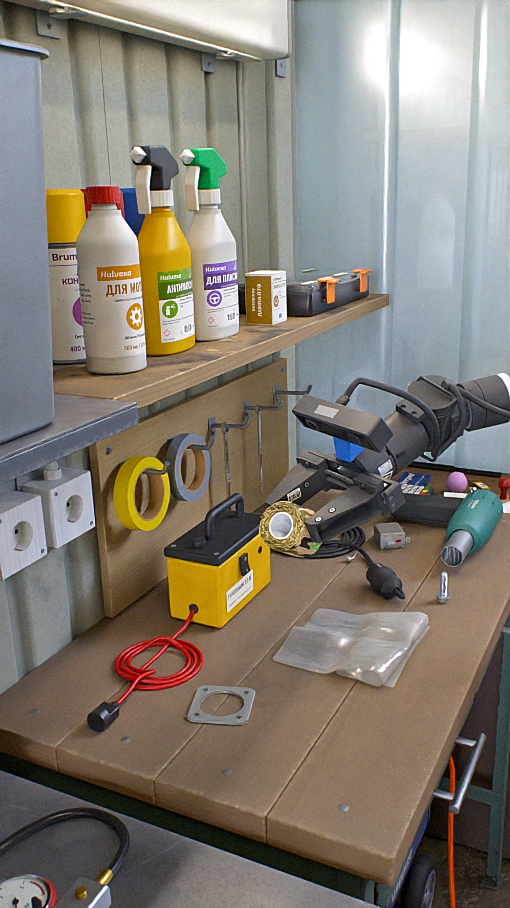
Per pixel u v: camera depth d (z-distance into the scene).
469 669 1.100
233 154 1.468
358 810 0.856
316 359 1.942
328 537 0.851
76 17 1.004
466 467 2.231
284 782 0.900
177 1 1.097
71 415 0.682
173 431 1.356
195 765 0.931
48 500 1.054
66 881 0.804
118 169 1.178
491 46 2.599
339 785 0.893
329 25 1.775
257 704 1.038
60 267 0.958
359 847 0.809
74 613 1.223
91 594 1.236
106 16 1.057
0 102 0.550
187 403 1.386
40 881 0.771
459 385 0.963
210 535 1.231
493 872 1.867
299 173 1.724
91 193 0.886
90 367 0.936
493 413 0.945
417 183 2.095
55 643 1.172
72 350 0.988
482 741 1.078
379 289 2.089
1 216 0.567
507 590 1.310
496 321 2.843
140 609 1.285
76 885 0.766
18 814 0.893
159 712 1.028
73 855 0.835
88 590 1.228
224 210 1.462
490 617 1.230
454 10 2.472
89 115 1.115
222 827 0.884
